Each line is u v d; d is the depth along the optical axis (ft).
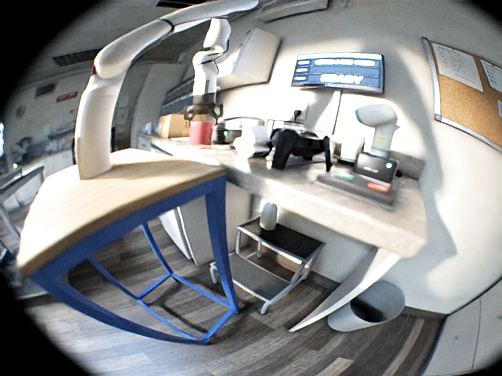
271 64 2.288
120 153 1.057
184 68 4.384
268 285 2.227
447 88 0.880
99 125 0.411
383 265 0.702
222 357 0.851
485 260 0.875
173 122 2.224
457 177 1.300
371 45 1.171
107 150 0.574
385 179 1.002
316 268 3.075
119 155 0.981
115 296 1.172
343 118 2.042
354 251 2.484
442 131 1.270
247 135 1.166
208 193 0.921
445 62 0.585
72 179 0.385
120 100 5.201
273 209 2.502
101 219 0.288
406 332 1.230
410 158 1.629
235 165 1.042
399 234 0.530
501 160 0.682
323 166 1.349
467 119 0.903
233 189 3.059
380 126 0.947
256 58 1.988
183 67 4.301
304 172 1.086
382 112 0.835
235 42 1.638
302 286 3.018
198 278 2.732
